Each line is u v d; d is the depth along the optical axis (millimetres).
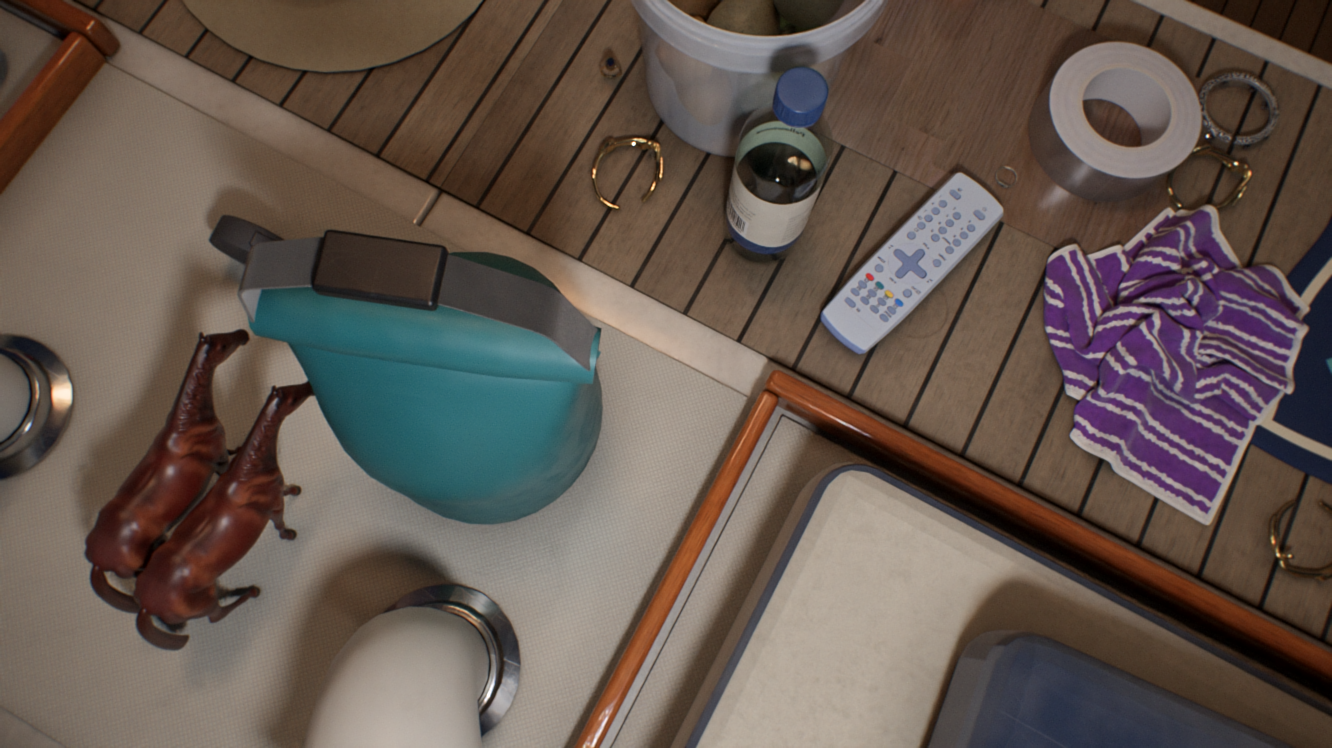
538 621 734
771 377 753
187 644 726
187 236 815
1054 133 803
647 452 770
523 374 529
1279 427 781
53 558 741
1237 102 863
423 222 829
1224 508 764
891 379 789
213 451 669
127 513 625
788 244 775
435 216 828
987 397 786
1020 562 637
